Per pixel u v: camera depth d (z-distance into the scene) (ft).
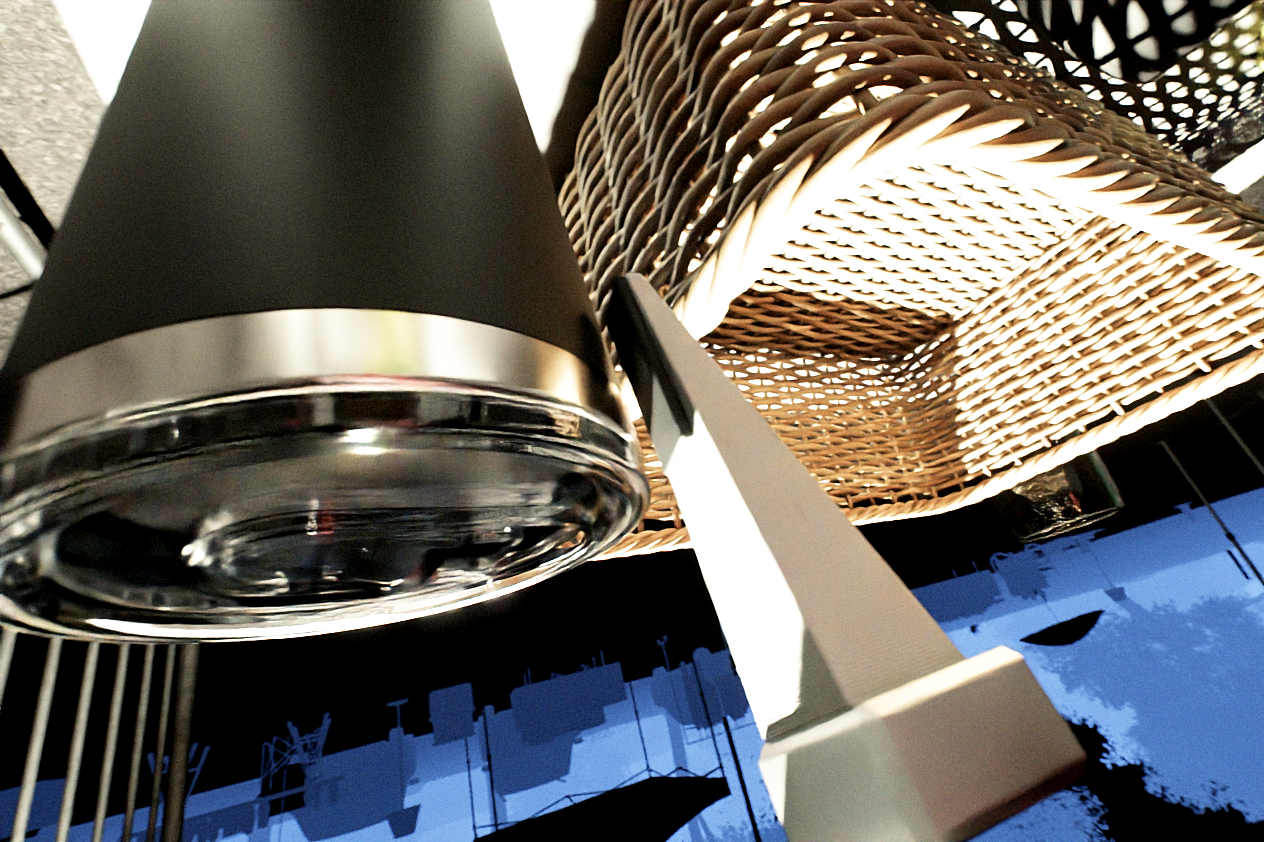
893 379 1.523
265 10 0.284
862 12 0.409
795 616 0.196
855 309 1.237
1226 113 1.020
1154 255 1.072
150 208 0.214
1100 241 1.136
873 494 1.299
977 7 0.718
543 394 0.224
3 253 3.191
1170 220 0.453
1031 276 1.246
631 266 0.538
